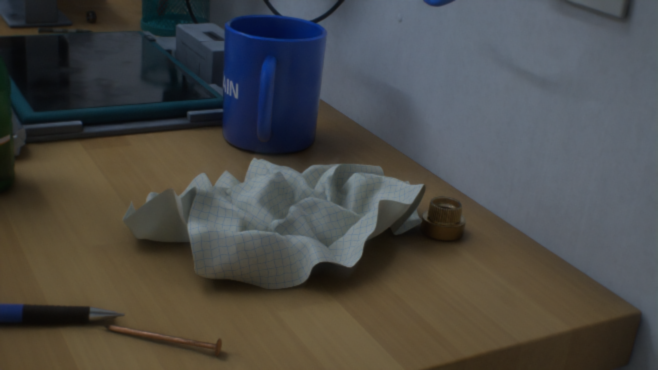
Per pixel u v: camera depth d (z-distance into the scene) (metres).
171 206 0.548
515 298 0.537
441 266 0.566
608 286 0.563
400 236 0.600
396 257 0.572
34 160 0.661
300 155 0.719
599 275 0.569
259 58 0.678
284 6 0.912
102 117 0.722
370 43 0.776
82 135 0.708
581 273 0.575
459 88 0.673
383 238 0.595
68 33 0.926
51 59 0.835
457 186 0.690
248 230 0.528
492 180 0.652
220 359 0.452
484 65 0.644
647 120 0.520
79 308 0.468
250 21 0.736
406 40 0.727
